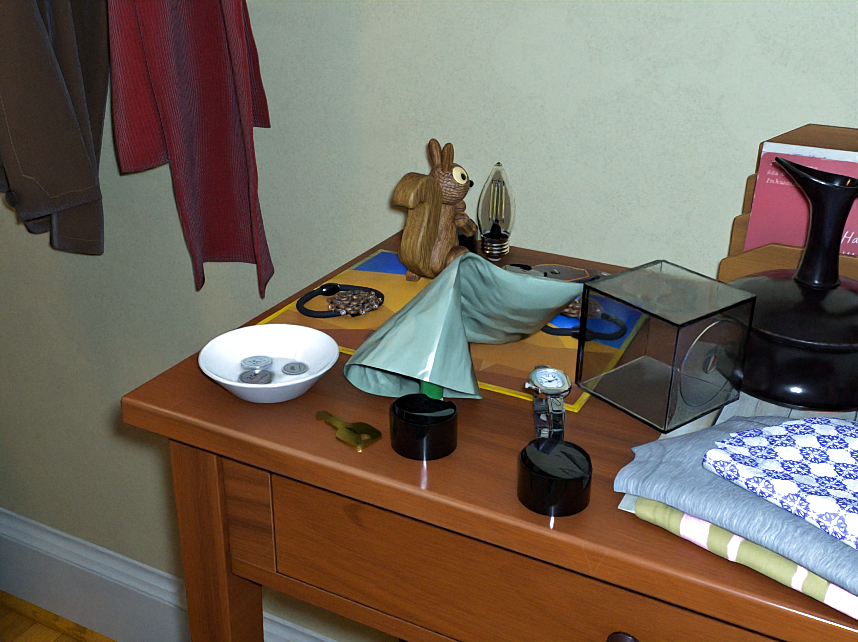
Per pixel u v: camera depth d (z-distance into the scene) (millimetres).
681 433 618
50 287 1327
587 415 640
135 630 1504
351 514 629
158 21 939
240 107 979
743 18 795
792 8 776
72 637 1571
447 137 960
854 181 642
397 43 948
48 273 1318
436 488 562
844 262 720
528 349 722
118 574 1478
